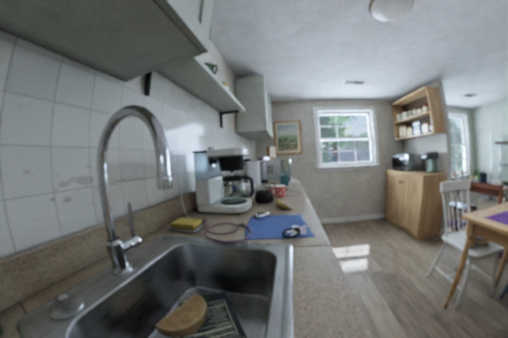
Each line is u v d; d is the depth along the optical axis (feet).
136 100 1.606
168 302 1.105
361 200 8.471
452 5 1.411
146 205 1.752
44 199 0.639
